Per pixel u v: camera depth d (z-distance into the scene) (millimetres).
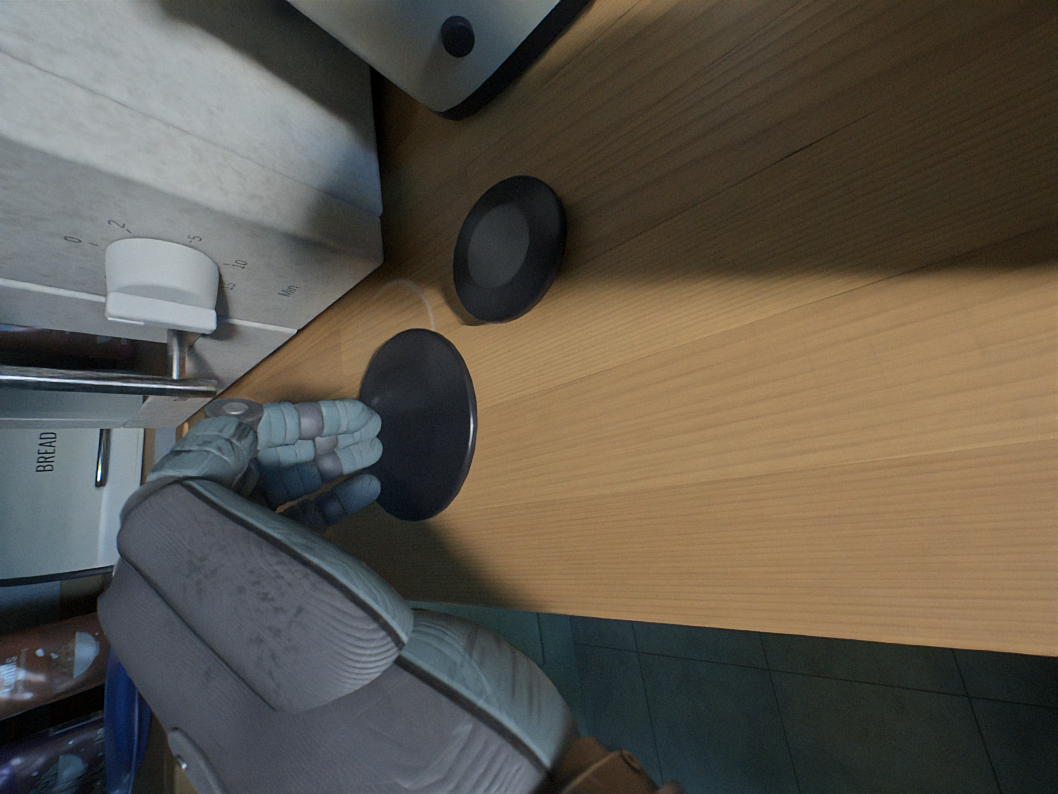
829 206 113
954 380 96
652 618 137
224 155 174
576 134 169
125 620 78
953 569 94
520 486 175
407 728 57
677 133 142
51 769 623
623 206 153
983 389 93
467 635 71
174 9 173
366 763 55
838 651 808
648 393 142
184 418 461
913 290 101
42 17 138
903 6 106
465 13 156
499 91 189
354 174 224
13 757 601
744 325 124
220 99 178
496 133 199
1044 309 88
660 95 147
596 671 1127
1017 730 662
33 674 630
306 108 211
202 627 68
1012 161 92
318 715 59
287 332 291
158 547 74
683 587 130
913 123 103
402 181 249
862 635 103
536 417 172
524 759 56
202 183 165
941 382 97
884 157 106
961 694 702
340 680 61
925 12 103
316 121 214
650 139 148
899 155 105
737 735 906
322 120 217
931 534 96
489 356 192
